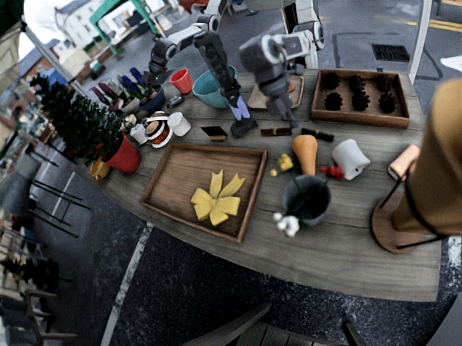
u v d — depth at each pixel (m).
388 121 0.447
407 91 0.502
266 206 0.471
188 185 0.587
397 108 0.478
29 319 0.686
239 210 0.482
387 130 0.461
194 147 0.662
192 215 0.519
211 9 0.748
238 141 0.629
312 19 0.503
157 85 0.970
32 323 0.667
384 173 0.403
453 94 0.139
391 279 0.271
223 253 0.433
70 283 1.289
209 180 0.570
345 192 0.418
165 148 0.744
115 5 5.872
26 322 0.635
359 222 0.367
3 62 1.645
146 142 0.822
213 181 0.557
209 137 0.688
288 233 0.281
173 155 0.693
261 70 0.359
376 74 0.544
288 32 0.985
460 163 0.177
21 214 1.084
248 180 0.526
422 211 0.167
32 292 0.970
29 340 0.497
